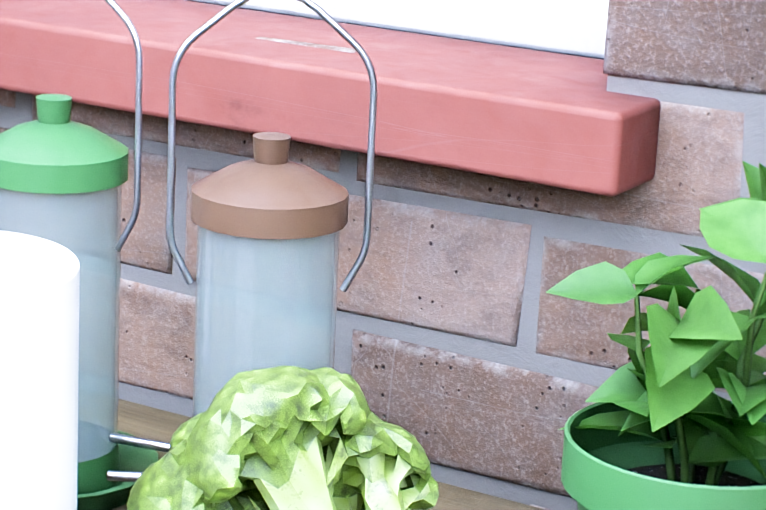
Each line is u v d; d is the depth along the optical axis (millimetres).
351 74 1042
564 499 1083
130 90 1114
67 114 1030
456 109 1013
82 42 1124
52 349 771
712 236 860
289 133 1067
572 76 1059
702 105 1000
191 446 811
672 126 1008
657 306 845
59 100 1025
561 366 1068
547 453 1079
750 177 909
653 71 1005
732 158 996
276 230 943
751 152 992
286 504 816
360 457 838
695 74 994
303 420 816
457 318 1091
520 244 1063
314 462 822
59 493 792
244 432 799
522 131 997
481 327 1085
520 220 1063
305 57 1075
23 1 1209
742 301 1008
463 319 1089
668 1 994
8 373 757
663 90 1008
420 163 1084
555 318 1063
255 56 1072
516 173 1003
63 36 1130
